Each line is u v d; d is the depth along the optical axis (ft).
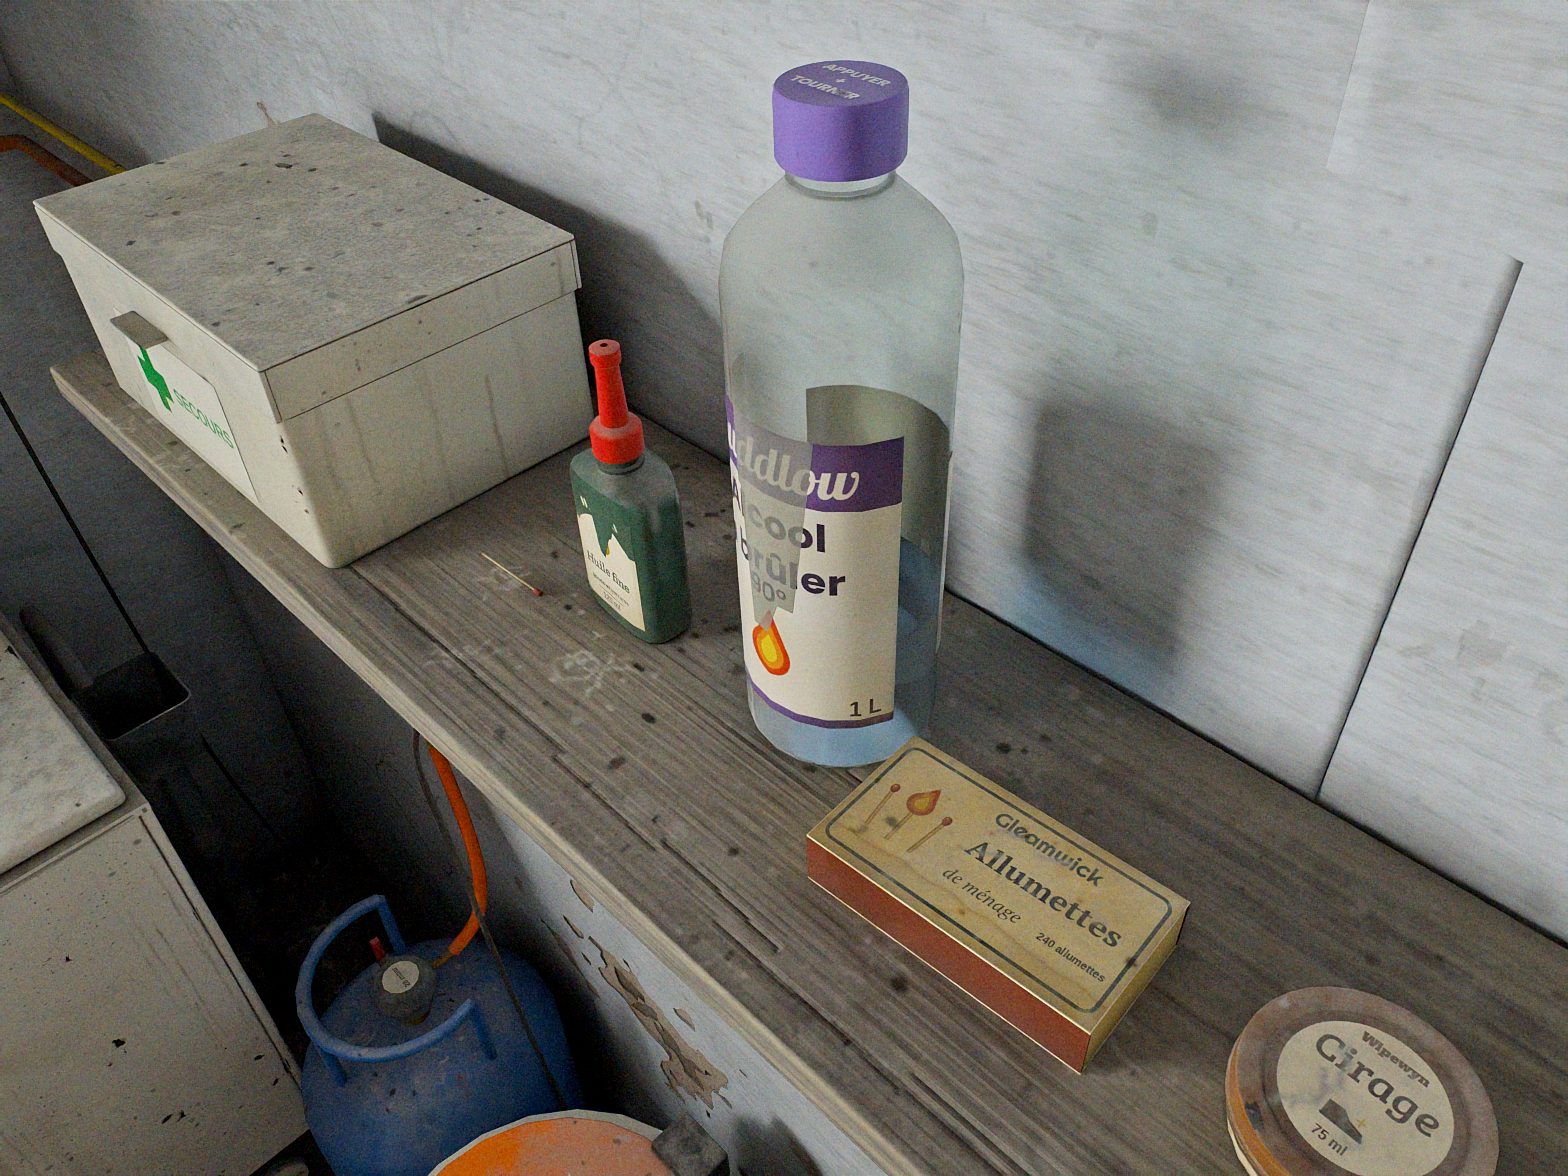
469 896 3.731
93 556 4.952
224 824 6.572
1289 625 1.490
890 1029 1.368
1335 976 1.397
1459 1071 1.218
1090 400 1.541
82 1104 4.152
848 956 1.439
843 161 1.170
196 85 3.156
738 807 1.611
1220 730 1.659
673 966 1.492
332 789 6.616
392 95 2.450
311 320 1.836
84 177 4.055
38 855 3.651
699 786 1.640
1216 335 1.368
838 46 1.559
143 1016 4.168
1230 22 1.193
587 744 1.703
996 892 1.397
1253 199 1.262
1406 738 1.450
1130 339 1.453
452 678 1.810
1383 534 1.339
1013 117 1.422
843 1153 3.567
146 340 1.986
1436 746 1.425
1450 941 1.426
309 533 1.969
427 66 2.302
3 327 4.727
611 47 1.886
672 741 1.702
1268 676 1.553
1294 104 1.186
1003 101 1.422
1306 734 1.555
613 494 1.693
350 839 6.965
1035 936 1.352
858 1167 3.531
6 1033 3.807
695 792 1.632
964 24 1.410
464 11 2.127
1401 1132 1.176
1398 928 1.441
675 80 1.816
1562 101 1.026
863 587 1.433
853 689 1.543
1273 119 1.208
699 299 2.042
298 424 1.829
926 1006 1.387
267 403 1.781
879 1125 1.287
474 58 2.176
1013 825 1.466
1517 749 1.351
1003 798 1.498
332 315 1.846
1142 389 1.475
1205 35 1.216
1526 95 1.043
